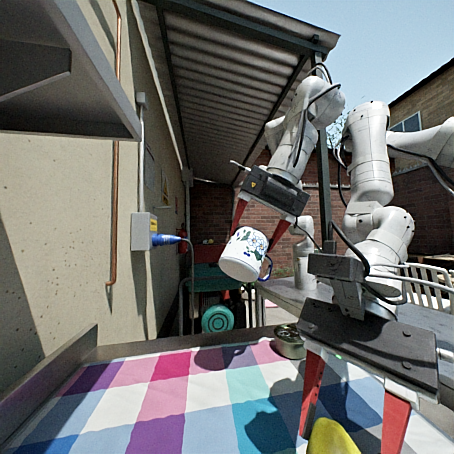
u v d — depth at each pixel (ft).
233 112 5.189
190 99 4.936
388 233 0.881
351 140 1.473
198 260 7.848
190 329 5.113
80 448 0.731
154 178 4.042
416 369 0.538
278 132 2.016
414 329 0.605
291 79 3.827
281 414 0.849
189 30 3.267
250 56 3.622
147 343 1.455
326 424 0.589
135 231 2.667
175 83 4.435
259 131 5.980
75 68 0.635
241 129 5.945
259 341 1.431
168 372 1.132
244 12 2.911
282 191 1.074
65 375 1.105
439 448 0.701
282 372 1.109
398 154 1.337
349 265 0.512
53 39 0.541
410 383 0.554
